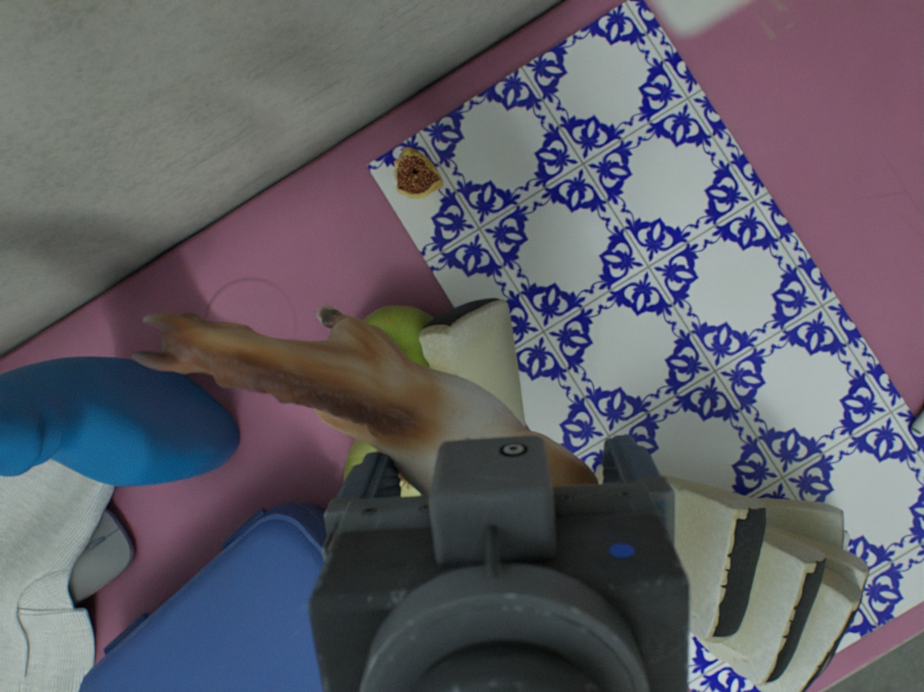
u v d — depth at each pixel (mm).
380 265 540
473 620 151
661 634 166
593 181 531
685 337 525
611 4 536
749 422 521
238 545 466
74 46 315
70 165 390
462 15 480
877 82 525
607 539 181
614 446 255
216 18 349
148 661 464
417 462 259
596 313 528
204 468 491
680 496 424
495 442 196
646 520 188
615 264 529
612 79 533
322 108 488
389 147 542
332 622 167
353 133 550
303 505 496
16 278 466
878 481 515
